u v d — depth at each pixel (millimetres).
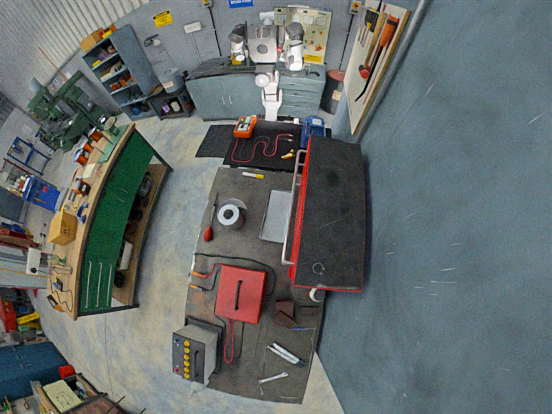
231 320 781
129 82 1405
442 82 172
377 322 363
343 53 1404
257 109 1819
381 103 454
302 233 465
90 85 1354
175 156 1895
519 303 57
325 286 426
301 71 1378
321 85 1378
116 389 934
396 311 303
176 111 2050
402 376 199
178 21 938
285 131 1116
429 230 254
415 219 302
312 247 454
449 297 174
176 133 2022
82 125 1545
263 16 622
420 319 223
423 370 161
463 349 111
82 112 1435
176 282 1472
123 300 1246
